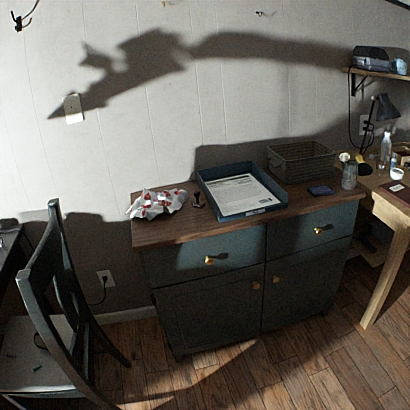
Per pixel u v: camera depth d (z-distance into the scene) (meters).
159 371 1.240
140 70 0.982
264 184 1.135
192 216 0.984
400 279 1.532
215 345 1.236
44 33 0.800
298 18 1.006
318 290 1.237
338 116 1.279
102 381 1.172
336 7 1.002
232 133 1.195
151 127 1.099
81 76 0.930
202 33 0.967
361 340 1.227
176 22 0.923
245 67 1.071
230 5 0.930
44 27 0.788
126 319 1.534
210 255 0.963
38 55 0.835
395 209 0.966
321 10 1.001
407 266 1.616
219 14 0.941
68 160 1.066
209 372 1.221
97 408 1.025
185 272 0.971
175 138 1.145
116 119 1.047
